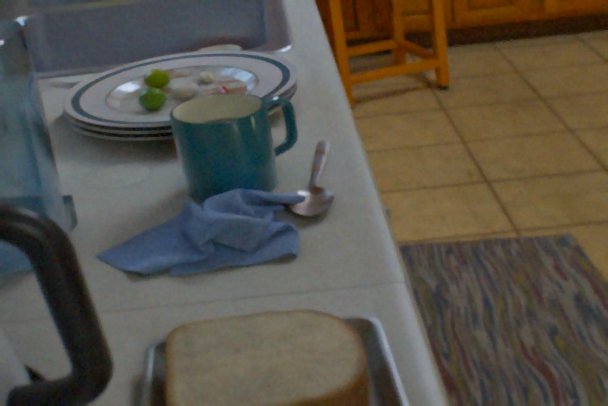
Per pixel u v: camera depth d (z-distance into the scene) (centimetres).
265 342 64.1
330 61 131.3
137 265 82.7
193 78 123.3
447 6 383.3
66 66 177.5
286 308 74.5
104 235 89.3
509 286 224.0
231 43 176.8
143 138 106.4
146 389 64.0
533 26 397.4
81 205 96.0
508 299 219.1
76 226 91.6
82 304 54.3
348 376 59.9
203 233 81.5
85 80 123.0
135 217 92.2
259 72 119.6
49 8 177.3
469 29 397.1
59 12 174.2
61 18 174.5
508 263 233.6
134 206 94.5
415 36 397.6
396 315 71.9
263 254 82.2
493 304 217.8
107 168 104.1
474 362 198.6
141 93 113.6
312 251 82.4
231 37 176.4
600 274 224.3
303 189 92.6
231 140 89.6
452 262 236.6
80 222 92.4
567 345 200.9
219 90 116.8
